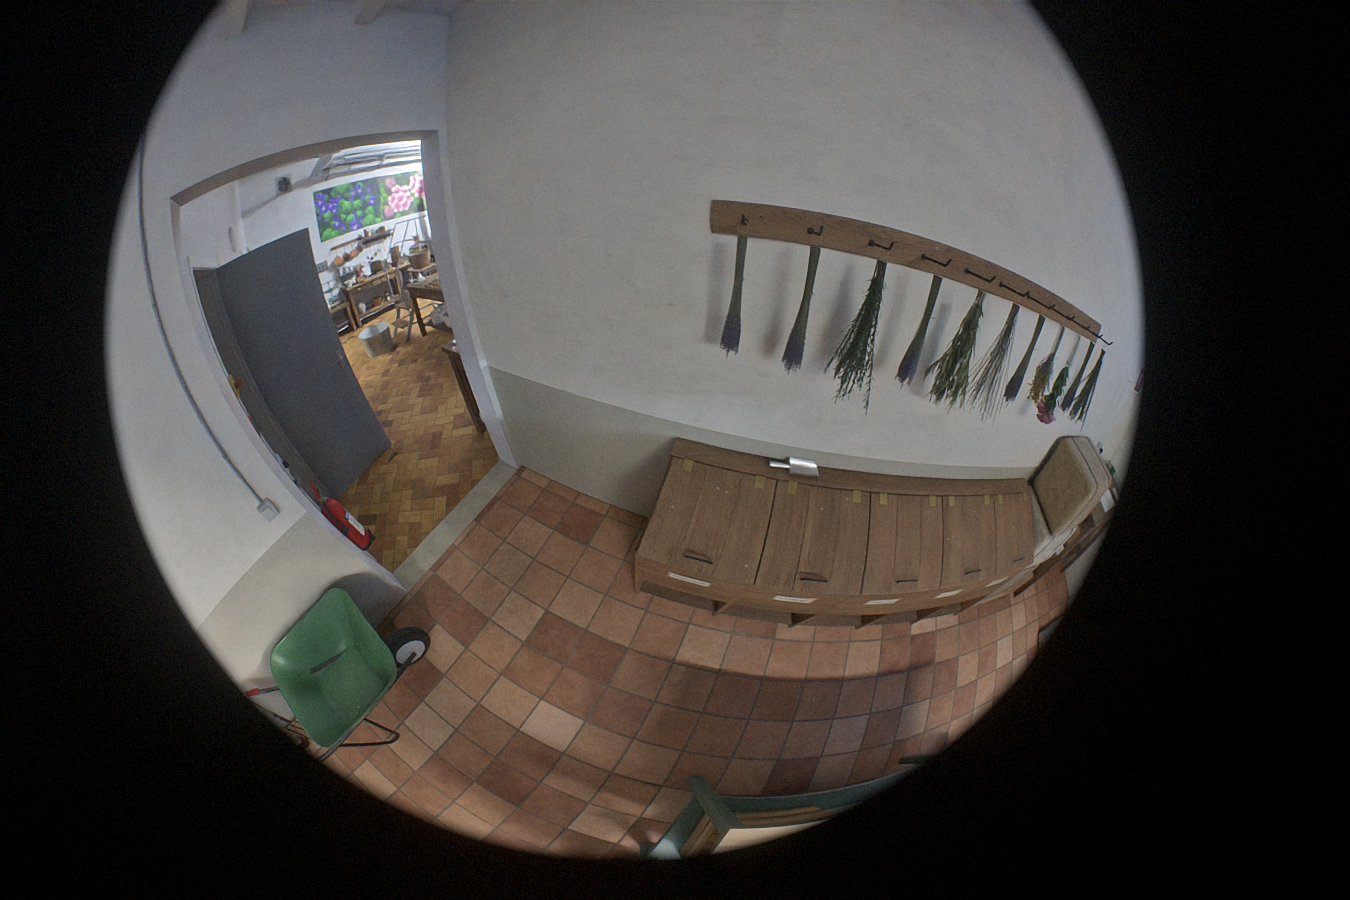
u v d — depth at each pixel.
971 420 0.625
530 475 2.060
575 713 0.609
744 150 0.721
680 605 1.188
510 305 1.390
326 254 4.026
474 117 1.009
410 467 1.989
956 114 0.324
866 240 0.650
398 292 5.987
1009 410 0.491
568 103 0.850
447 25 0.796
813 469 1.031
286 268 1.128
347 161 3.745
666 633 1.041
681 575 0.920
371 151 4.181
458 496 1.819
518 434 1.927
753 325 0.945
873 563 0.642
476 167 1.123
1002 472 0.538
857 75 0.454
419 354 3.701
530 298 1.313
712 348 1.047
